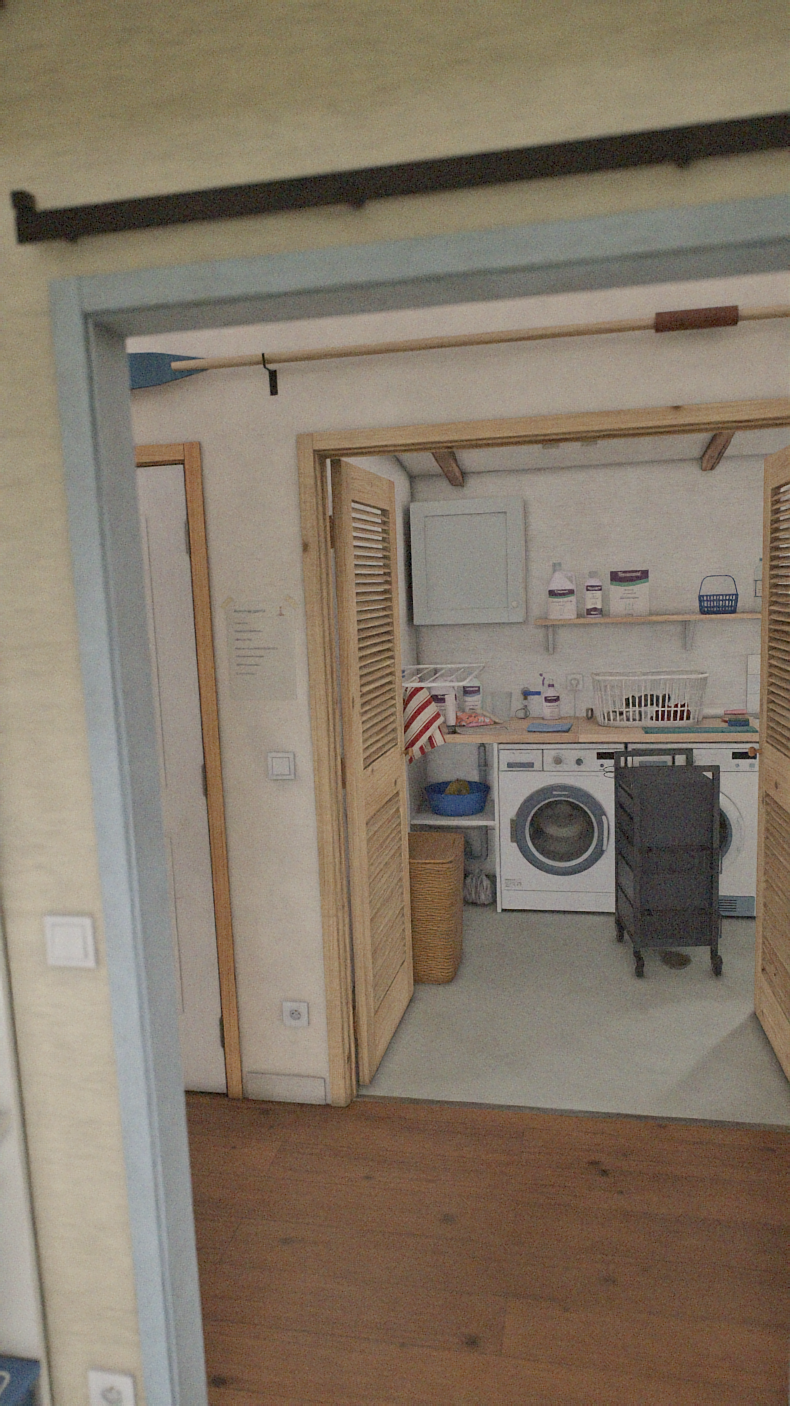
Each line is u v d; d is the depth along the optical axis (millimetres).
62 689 1400
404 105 1183
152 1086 1471
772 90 1100
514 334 2460
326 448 2655
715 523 4737
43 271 1309
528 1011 3562
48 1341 1589
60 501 1356
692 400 2459
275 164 1225
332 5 1182
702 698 4480
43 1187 1544
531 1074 3108
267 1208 2487
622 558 4851
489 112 1165
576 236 1153
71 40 1254
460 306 2539
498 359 2540
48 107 1273
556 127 1152
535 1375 1932
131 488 1416
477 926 4463
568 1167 2609
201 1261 2299
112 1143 1504
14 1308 1552
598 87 1136
